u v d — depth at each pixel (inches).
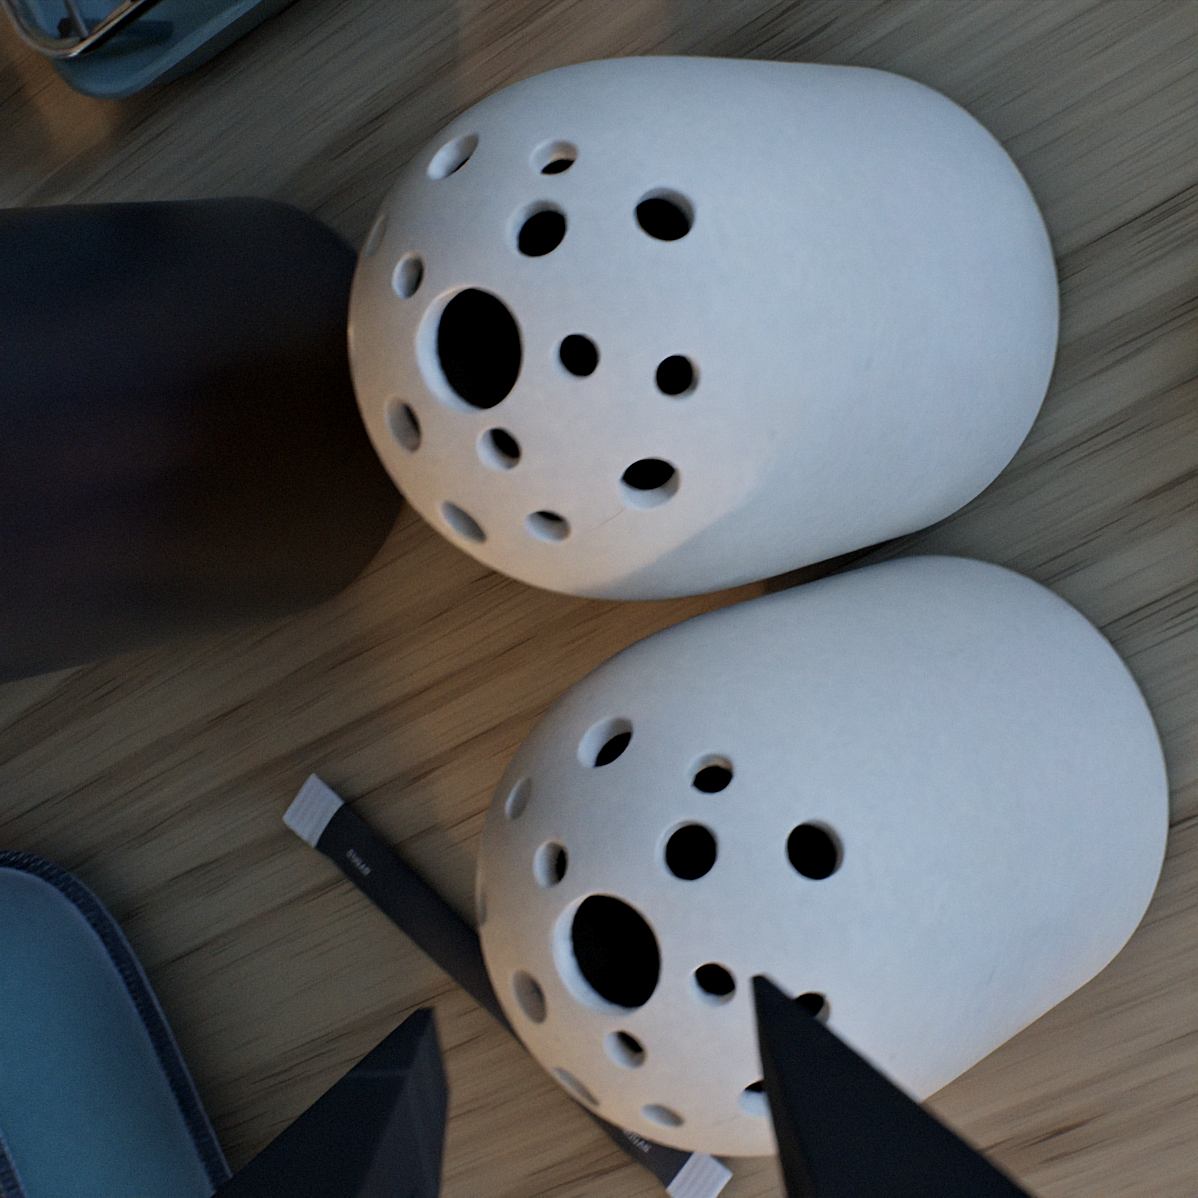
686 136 14.59
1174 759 17.35
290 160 20.26
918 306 15.46
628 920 17.28
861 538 16.58
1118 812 16.58
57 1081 20.42
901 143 16.06
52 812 22.44
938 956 14.71
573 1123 20.16
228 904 21.58
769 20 18.08
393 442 15.10
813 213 14.77
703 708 14.78
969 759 15.19
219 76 20.50
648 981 17.13
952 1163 8.45
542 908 14.80
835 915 14.36
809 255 14.65
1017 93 17.26
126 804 21.99
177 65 19.75
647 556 14.93
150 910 22.02
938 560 17.70
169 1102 21.39
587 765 14.85
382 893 20.43
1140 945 17.64
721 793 14.46
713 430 14.44
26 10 19.64
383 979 20.88
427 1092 9.77
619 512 14.63
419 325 14.64
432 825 20.44
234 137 20.50
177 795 21.70
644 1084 14.77
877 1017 14.57
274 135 20.31
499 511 14.82
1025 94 17.23
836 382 14.83
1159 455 17.12
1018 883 15.29
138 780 21.89
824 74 16.53
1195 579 17.11
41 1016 20.56
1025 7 17.15
